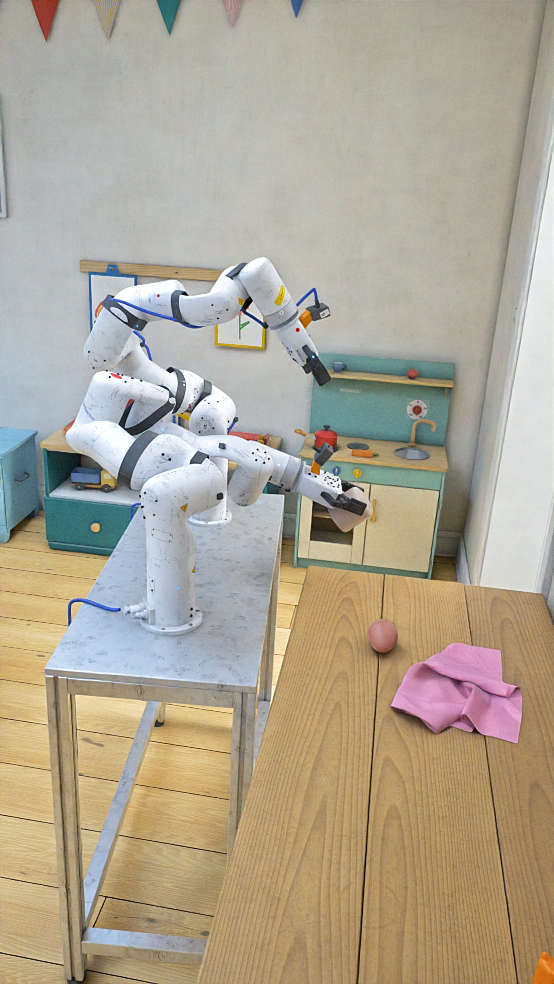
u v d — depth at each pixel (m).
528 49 3.013
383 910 1.014
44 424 3.917
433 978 0.930
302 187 3.324
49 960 1.756
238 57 3.187
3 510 3.612
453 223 3.277
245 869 1.063
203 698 1.404
